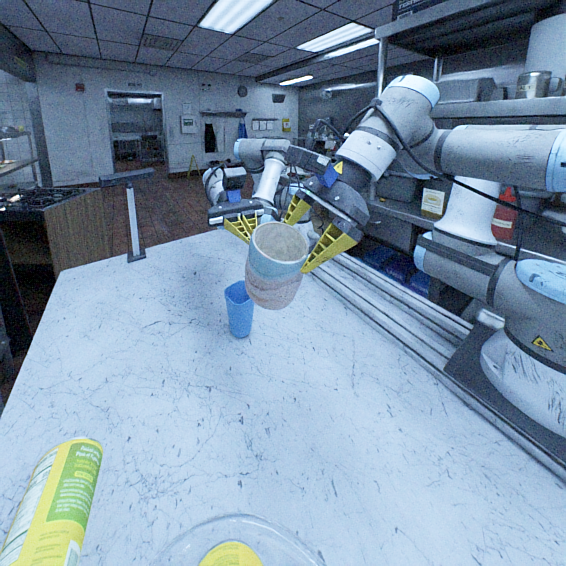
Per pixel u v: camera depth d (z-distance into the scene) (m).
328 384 0.401
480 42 1.344
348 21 2.996
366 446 0.323
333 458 0.312
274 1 2.486
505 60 3.461
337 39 3.660
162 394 0.389
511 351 0.346
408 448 0.321
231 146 6.323
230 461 0.310
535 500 0.275
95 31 3.207
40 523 0.222
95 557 0.242
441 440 0.328
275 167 0.602
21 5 2.503
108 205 3.732
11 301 1.242
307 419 0.353
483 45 1.334
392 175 1.227
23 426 0.349
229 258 0.782
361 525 0.260
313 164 0.264
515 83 3.396
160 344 0.478
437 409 0.364
